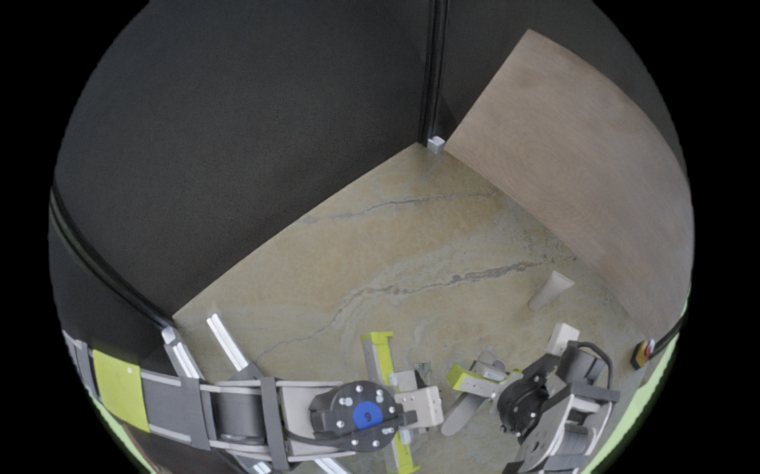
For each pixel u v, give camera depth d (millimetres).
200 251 1311
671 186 700
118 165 1025
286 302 662
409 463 262
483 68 1554
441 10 535
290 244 744
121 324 1061
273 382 197
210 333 613
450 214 789
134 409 145
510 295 662
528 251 725
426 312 648
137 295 483
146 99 1055
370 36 1660
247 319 637
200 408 183
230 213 1377
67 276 807
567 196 1035
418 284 685
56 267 711
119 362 165
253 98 1372
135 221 1116
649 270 792
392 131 1785
